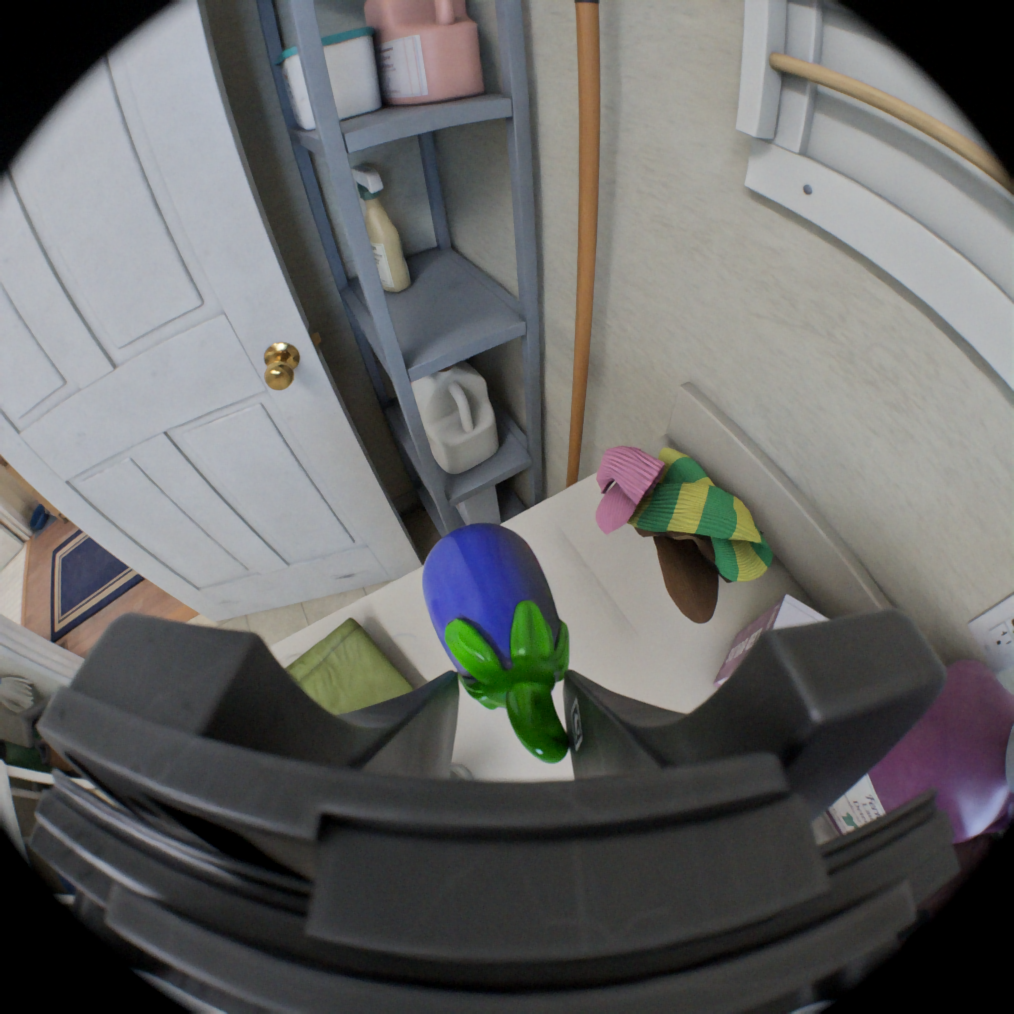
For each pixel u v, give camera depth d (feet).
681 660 1.401
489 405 3.210
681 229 1.286
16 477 4.401
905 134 0.426
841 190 0.664
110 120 0.825
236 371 2.240
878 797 0.742
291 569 4.106
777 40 0.465
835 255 0.839
